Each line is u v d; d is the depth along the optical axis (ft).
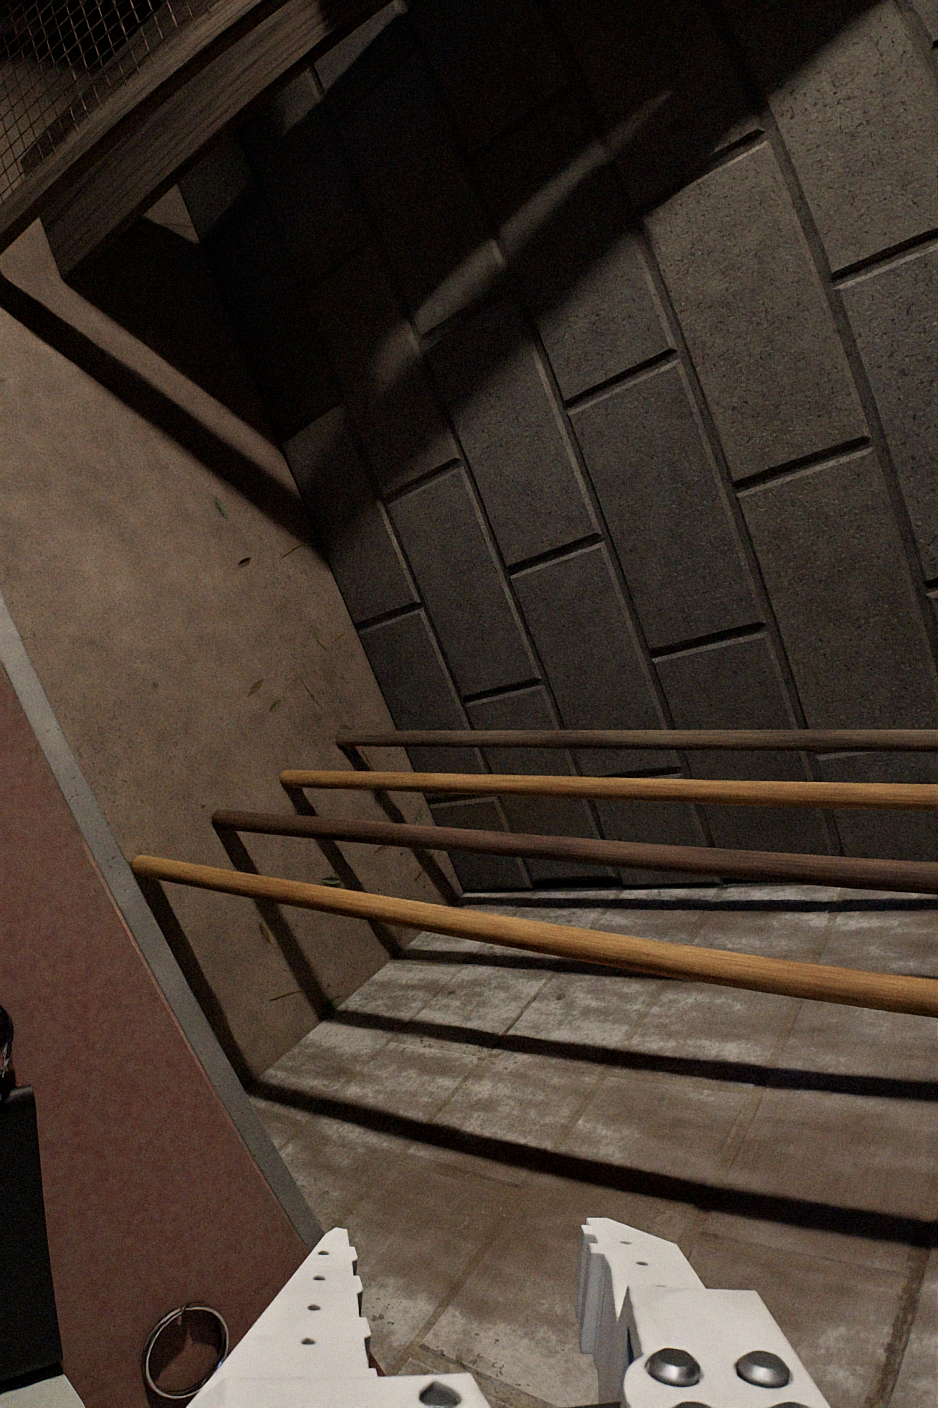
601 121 3.118
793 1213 2.171
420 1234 2.630
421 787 3.837
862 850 3.692
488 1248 2.480
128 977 0.871
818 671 3.502
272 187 4.190
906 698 3.317
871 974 1.790
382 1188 2.927
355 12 2.764
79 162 3.081
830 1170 2.265
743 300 3.094
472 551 4.363
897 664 3.288
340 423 4.558
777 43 2.618
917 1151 2.197
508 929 2.403
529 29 3.098
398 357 4.159
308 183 4.049
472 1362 2.062
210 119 3.215
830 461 3.162
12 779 0.812
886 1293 1.811
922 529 3.038
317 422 4.657
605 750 4.345
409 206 3.774
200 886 3.435
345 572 4.996
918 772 3.402
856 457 3.081
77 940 0.835
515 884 5.165
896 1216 2.018
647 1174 2.537
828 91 2.600
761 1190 2.298
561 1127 2.921
